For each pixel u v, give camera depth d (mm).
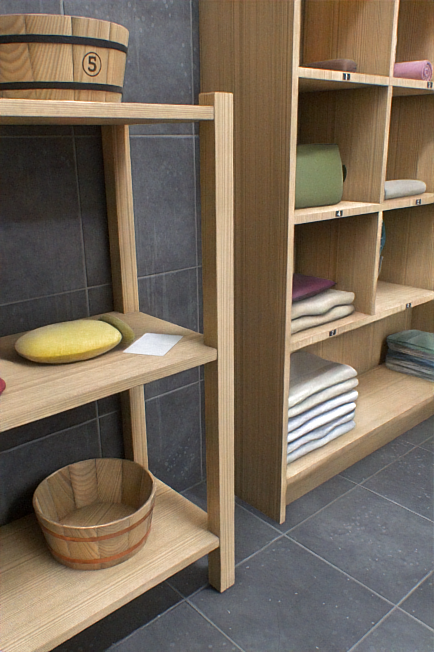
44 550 1106
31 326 1128
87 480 1215
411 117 1616
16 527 1173
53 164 1083
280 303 1227
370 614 1125
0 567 1063
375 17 1275
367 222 1406
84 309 1199
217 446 1070
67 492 1191
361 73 1330
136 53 1145
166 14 1170
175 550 1102
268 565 1258
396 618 1115
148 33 1153
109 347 975
